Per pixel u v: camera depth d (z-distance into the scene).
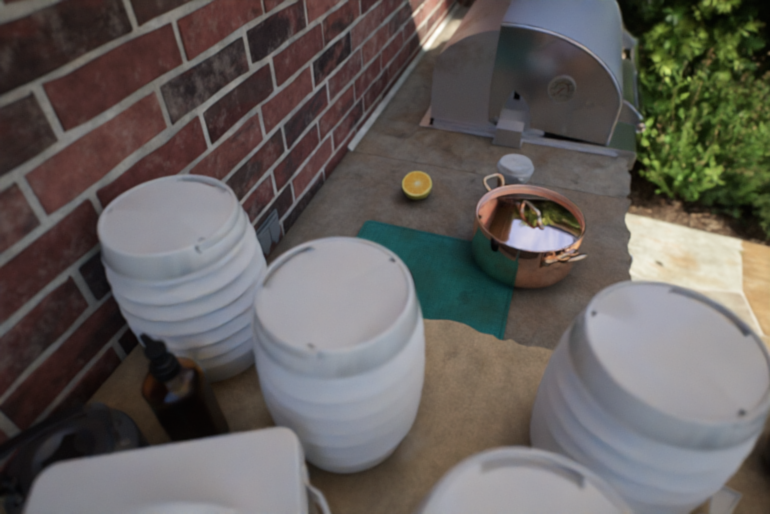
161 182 0.698
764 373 0.461
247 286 0.679
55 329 0.667
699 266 2.522
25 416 0.653
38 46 0.562
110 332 0.763
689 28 2.397
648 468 0.482
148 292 0.621
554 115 1.519
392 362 0.516
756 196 2.728
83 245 0.681
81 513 0.443
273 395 0.553
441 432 0.705
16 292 0.603
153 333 0.657
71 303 0.682
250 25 0.940
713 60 2.488
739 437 0.436
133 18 0.682
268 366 0.541
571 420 0.523
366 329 0.502
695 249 2.616
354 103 1.535
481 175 1.449
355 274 0.560
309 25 1.158
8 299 0.595
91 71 0.635
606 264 1.171
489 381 0.766
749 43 2.383
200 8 0.799
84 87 0.631
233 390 0.758
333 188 1.406
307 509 0.510
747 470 0.663
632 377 0.459
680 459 0.460
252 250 0.687
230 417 0.725
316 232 1.265
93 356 0.741
